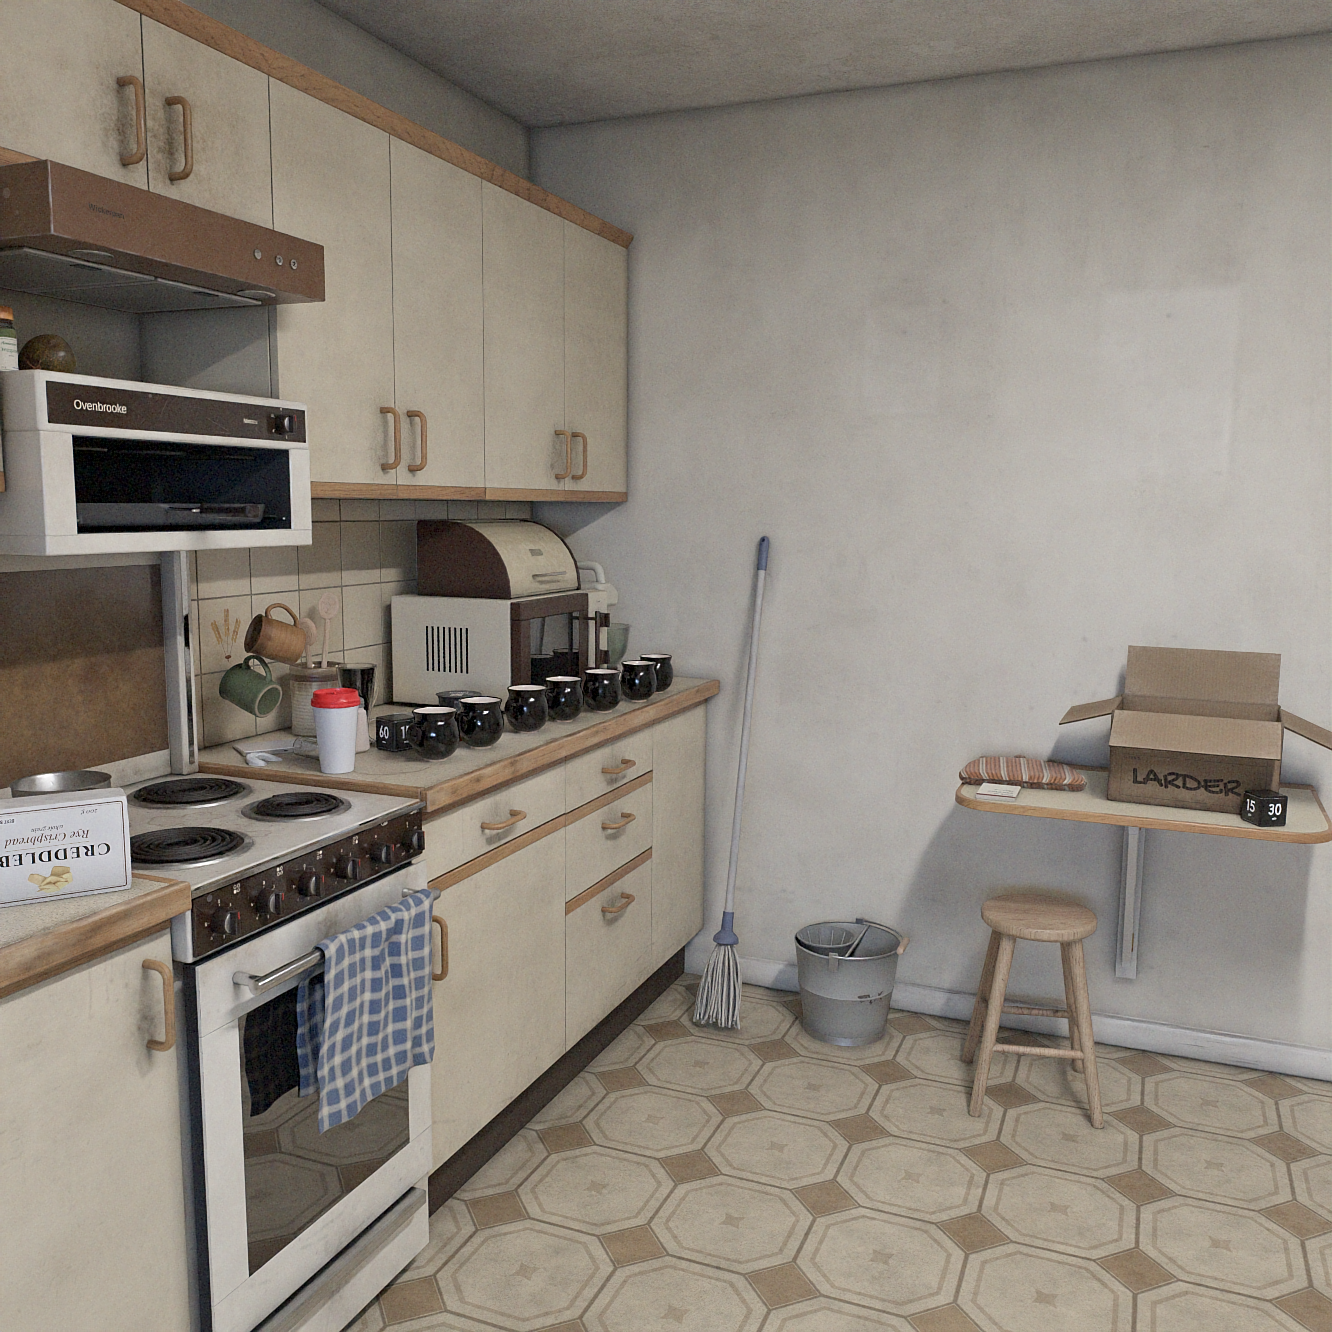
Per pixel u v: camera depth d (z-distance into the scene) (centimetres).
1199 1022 308.2
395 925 191.8
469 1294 214.1
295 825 191.8
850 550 328.0
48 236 155.8
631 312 343.8
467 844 230.2
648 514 349.4
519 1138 267.0
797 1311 210.5
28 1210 142.3
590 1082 293.2
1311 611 287.1
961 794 279.7
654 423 345.2
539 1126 272.2
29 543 162.6
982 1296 215.0
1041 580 309.9
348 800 206.5
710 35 277.3
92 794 153.8
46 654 199.3
